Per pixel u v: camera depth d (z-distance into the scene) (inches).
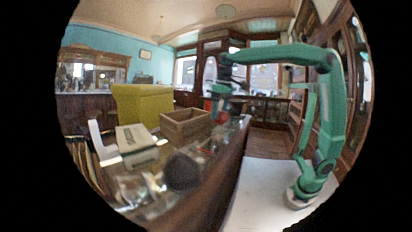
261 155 61.19
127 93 36.94
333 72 5.85
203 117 19.58
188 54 225.16
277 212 5.07
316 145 27.03
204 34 164.03
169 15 110.00
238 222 4.98
